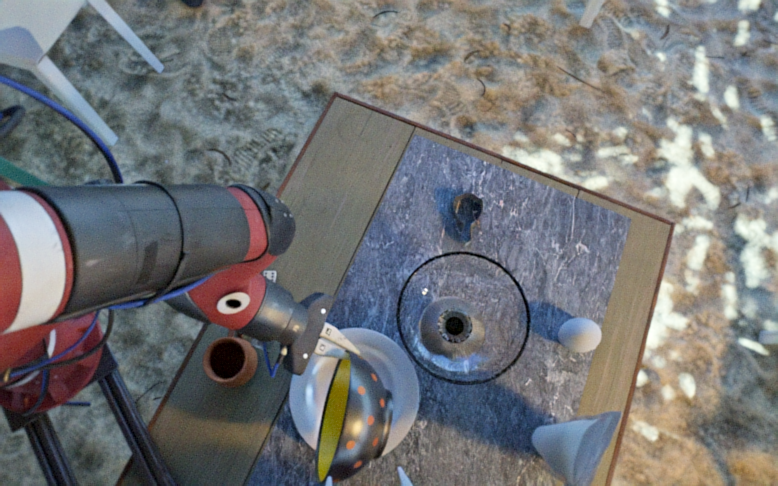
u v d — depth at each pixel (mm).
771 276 1790
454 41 2116
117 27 1772
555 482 856
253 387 899
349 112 1105
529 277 984
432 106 2002
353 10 2167
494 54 2099
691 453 1576
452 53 2094
